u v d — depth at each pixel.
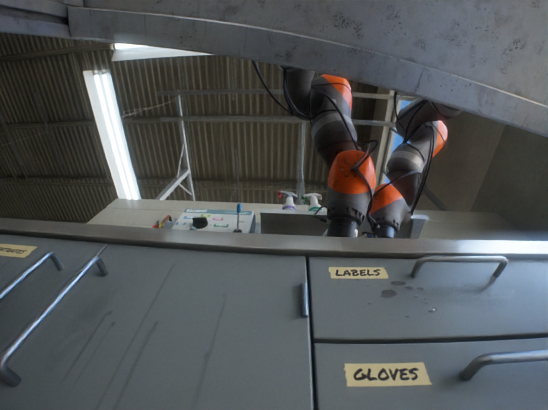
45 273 0.373
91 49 4.617
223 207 1.866
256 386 0.247
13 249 0.420
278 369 0.263
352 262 0.421
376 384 0.246
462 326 0.304
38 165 6.074
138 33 0.279
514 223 1.667
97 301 0.333
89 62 4.767
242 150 5.667
